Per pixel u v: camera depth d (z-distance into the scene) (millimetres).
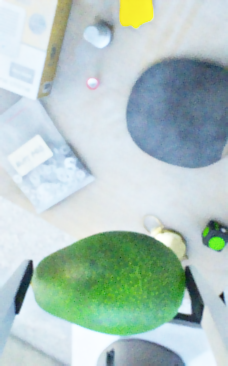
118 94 474
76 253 167
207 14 413
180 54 436
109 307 150
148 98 458
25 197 575
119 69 460
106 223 560
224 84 425
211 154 464
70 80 481
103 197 542
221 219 513
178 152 476
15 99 510
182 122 458
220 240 484
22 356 1816
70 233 584
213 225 500
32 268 175
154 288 152
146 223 544
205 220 519
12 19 412
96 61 463
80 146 517
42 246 1597
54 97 495
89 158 521
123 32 441
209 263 547
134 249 160
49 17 402
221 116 441
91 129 502
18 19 411
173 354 748
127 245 162
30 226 1567
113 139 501
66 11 434
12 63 434
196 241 537
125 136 495
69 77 479
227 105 434
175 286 159
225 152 459
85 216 564
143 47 443
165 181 509
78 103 491
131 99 465
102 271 153
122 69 459
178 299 160
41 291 172
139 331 157
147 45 441
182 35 427
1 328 129
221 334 130
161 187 514
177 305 160
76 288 157
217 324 135
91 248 164
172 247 534
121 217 549
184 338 731
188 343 734
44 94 473
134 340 759
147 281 152
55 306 168
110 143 504
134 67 455
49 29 407
